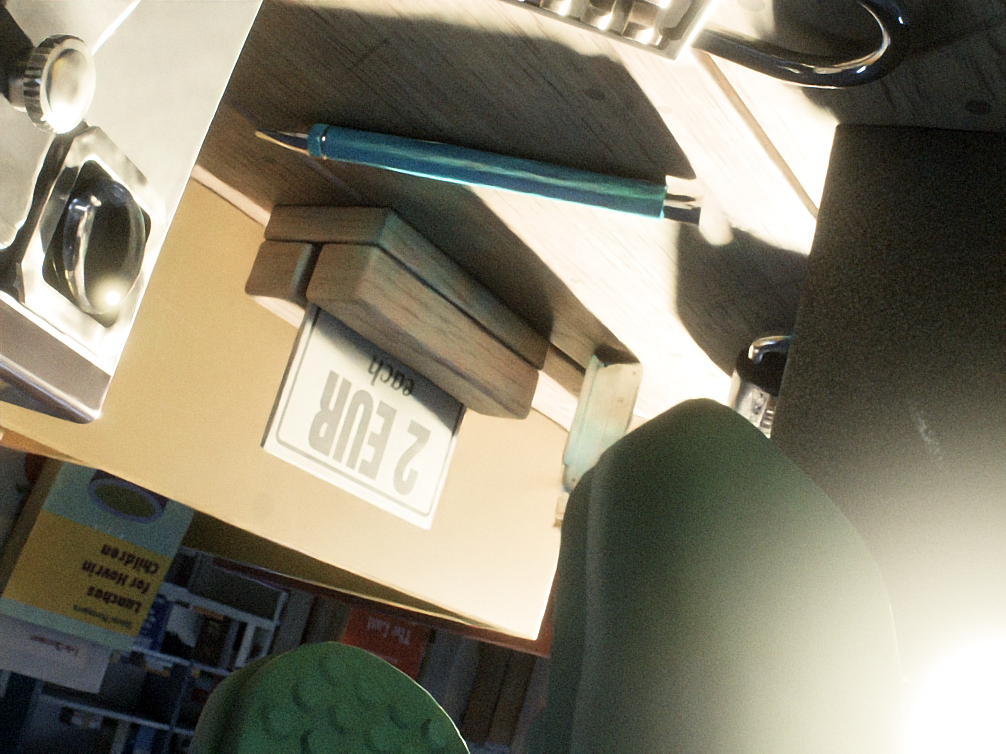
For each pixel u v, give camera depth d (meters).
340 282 0.406
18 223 0.107
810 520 0.085
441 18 0.282
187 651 6.200
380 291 0.408
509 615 0.614
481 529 0.589
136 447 0.421
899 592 0.231
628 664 0.066
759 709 0.059
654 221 0.360
